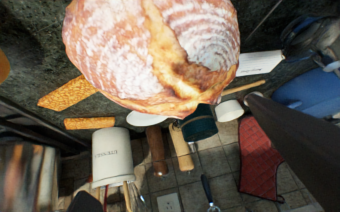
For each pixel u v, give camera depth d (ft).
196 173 1.938
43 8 0.603
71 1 0.602
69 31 0.549
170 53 0.530
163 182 1.900
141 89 0.597
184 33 0.498
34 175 1.182
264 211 1.752
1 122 0.986
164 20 0.482
